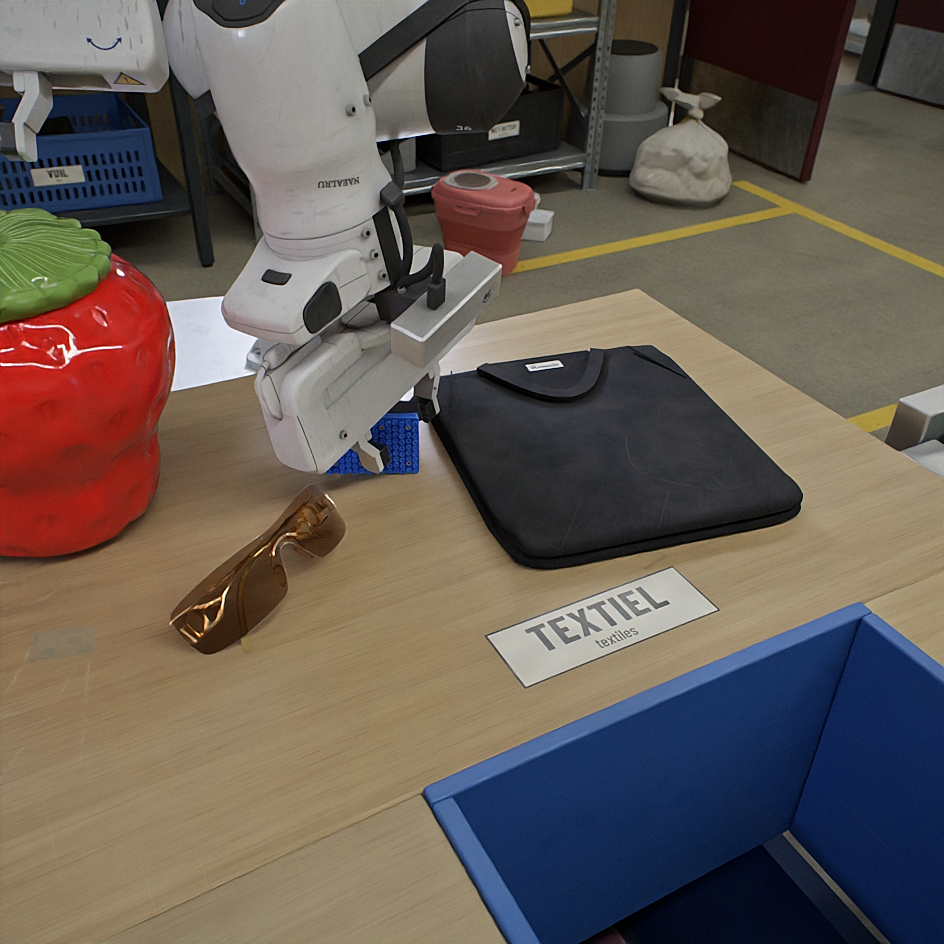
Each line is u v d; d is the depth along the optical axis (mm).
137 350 586
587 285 3172
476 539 689
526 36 648
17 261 560
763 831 741
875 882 692
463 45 585
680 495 703
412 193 3531
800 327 2960
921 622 635
